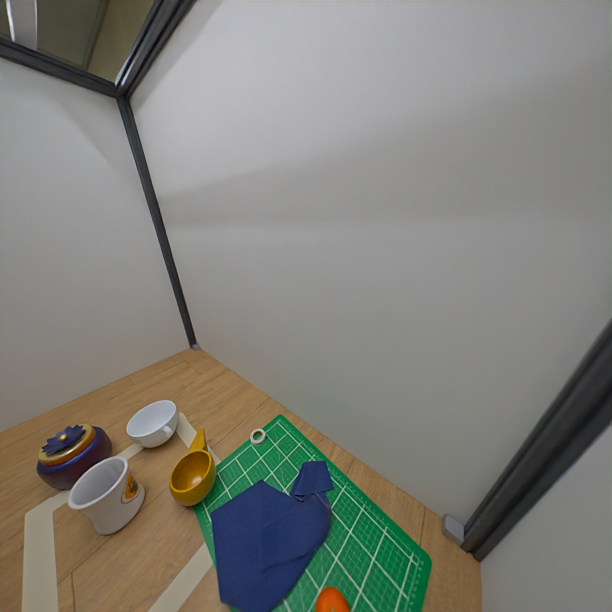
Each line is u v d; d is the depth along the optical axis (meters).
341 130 0.292
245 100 0.377
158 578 0.350
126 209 0.725
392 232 0.295
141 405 0.703
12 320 0.587
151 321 0.875
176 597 0.331
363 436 0.480
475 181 0.225
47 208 0.589
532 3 0.170
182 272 0.848
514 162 0.203
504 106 0.196
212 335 0.871
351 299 0.376
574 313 0.211
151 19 0.424
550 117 0.182
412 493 0.442
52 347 0.663
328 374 0.485
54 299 0.641
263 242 0.474
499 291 0.243
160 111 0.560
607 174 0.174
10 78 0.499
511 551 0.289
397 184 0.271
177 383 0.801
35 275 0.601
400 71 0.233
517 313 0.239
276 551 0.366
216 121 0.440
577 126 0.175
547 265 0.212
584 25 0.159
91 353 0.743
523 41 0.178
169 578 0.350
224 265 0.618
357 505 0.434
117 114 0.654
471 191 0.229
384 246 0.308
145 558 0.372
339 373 0.460
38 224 0.583
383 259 0.315
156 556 0.374
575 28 0.162
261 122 0.371
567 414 0.220
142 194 0.750
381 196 0.288
